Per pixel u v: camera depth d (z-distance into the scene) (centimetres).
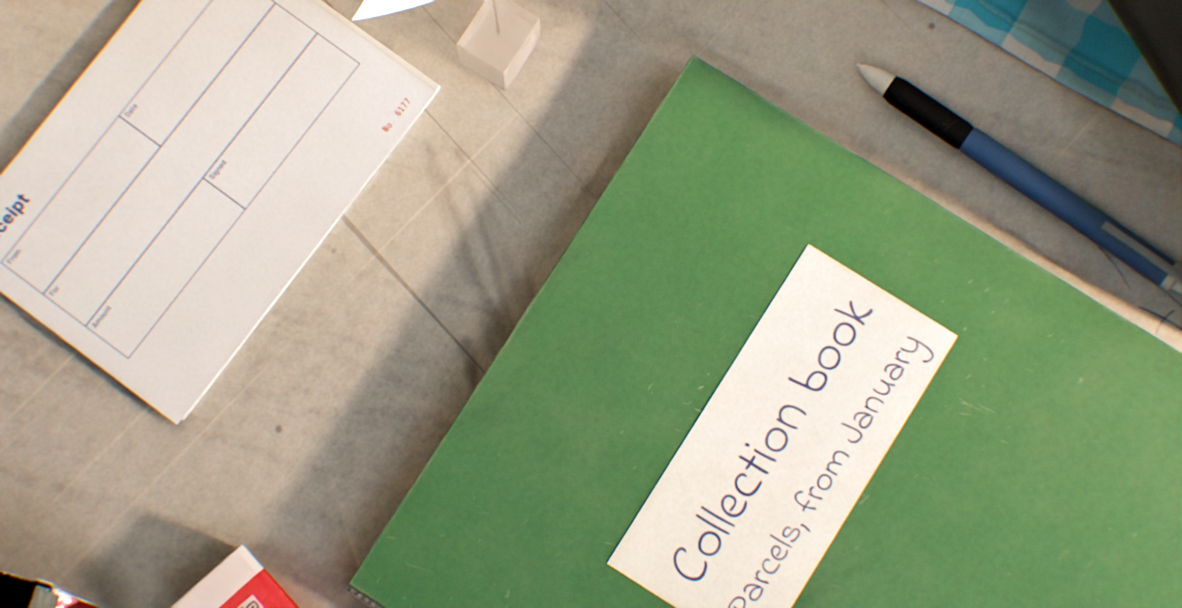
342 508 90.9
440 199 93.2
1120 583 88.7
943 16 94.7
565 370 90.3
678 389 90.1
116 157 93.1
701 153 91.9
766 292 90.9
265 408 91.6
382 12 81.0
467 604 88.6
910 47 94.4
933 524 89.1
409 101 93.6
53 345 92.1
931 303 90.8
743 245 91.2
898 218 91.4
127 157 93.1
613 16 94.7
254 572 88.9
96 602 87.1
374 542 90.6
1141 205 93.1
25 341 92.2
